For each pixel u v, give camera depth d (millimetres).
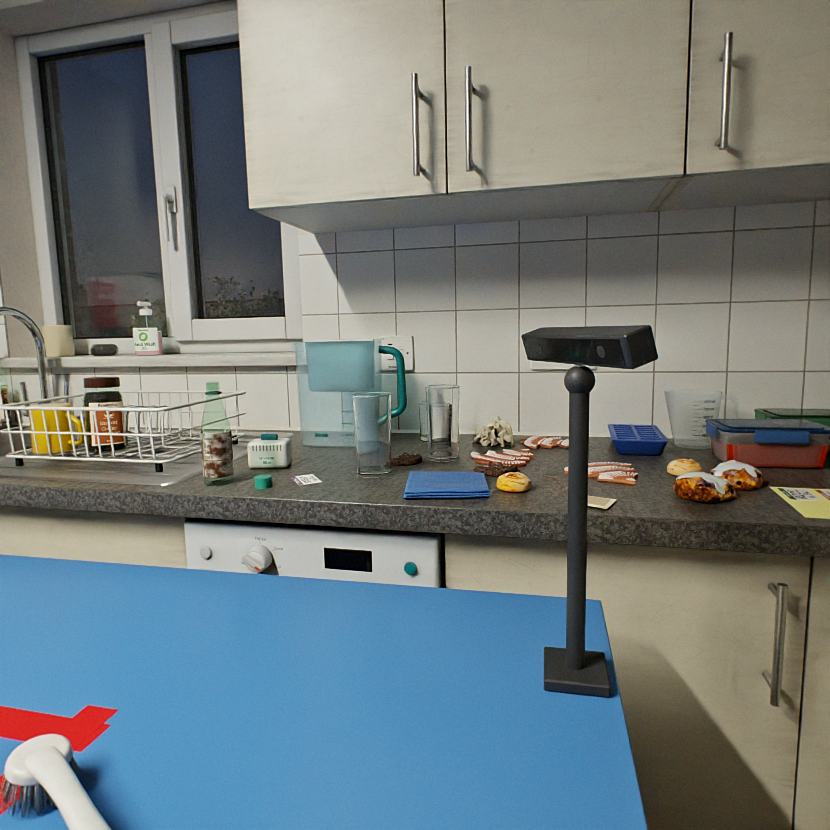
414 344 1425
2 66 1694
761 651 800
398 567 892
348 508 875
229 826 402
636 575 826
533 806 413
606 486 928
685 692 832
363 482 986
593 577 841
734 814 838
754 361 1252
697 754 840
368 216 1242
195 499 937
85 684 570
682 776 849
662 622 826
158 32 1590
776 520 752
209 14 1549
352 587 772
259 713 520
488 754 464
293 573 937
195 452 1169
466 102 980
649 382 1308
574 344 505
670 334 1285
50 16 1621
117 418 1184
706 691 825
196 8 1578
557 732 488
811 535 729
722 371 1270
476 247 1359
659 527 771
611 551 830
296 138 1102
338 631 660
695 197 1127
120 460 1107
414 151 1011
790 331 1228
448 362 1411
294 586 779
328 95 1077
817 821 812
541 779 437
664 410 1309
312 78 1080
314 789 433
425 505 849
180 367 1589
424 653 611
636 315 1296
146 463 1189
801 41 893
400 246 1401
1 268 1697
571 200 1129
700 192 1085
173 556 1010
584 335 488
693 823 855
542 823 398
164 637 655
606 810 408
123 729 503
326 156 1093
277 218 1242
